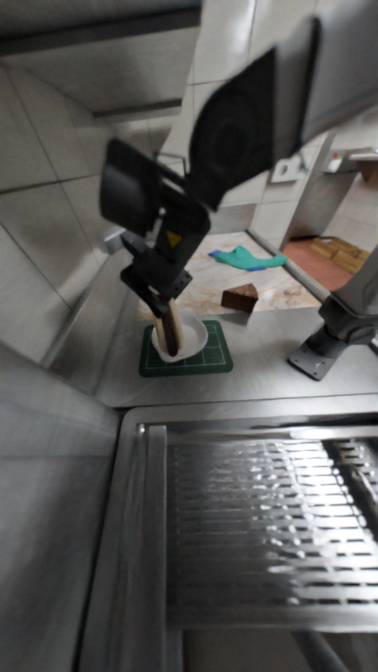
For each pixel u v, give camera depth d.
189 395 0.328
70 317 0.307
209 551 0.272
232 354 0.386
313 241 2.554
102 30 0.192
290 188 0.828
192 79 0.580
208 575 0.257
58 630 0.143
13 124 0.230
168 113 0.581
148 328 0.468
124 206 0.150
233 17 0.500
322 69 0.095
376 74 0.098
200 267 0.702
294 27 0.514
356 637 0.290
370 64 0.095
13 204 0.221
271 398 0.312
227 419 0.302
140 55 0.253
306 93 0.098
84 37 0.195
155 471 0.252
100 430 0.235
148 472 0.252
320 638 0.226
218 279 0.622
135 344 0.434
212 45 0.533
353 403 0.294
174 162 0.742
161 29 0.193
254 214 0.913
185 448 0.500
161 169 0.133
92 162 0.460
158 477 0.247
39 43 0.197
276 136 0.112
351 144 2.209
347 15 0.084
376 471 0.321
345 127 2.267
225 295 0.472
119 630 0.157
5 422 0.111
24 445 0.122
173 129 0.667
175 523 0.297
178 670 0.213
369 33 0.088
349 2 0.083
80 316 0.318
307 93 0.098
